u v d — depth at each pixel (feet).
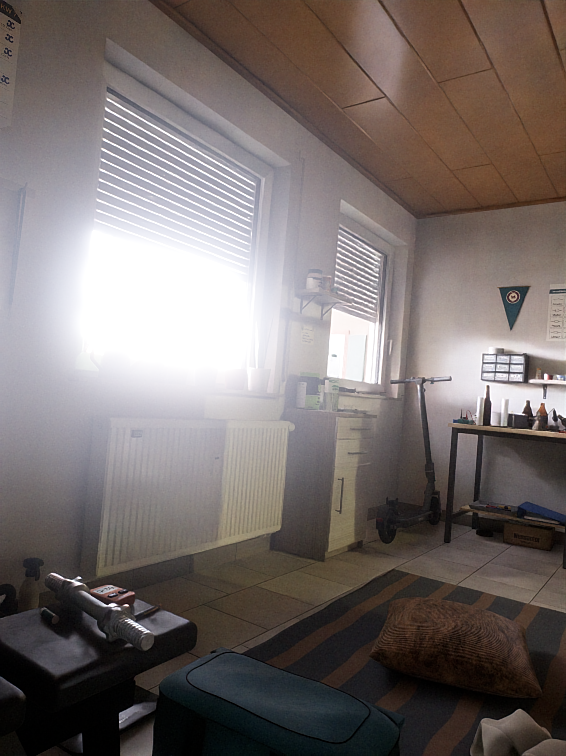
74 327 6.928
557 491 13.049
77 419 7.026
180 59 8.135
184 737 3.748
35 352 6.525
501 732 4.293
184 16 7.988
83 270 6.992
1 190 6.111
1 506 6.282
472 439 14.258
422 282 15.340
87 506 7.040
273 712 3.604
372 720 3.645
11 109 6.154
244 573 9.003
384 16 7.655
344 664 6.105
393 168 12.526
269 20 7.927
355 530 10.767
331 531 10.004
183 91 8.248
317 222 11.358
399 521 12.041
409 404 15.302
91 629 3.217
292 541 10.383
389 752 3.477
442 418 14.745
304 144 10.841
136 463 7.289
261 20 7.941
